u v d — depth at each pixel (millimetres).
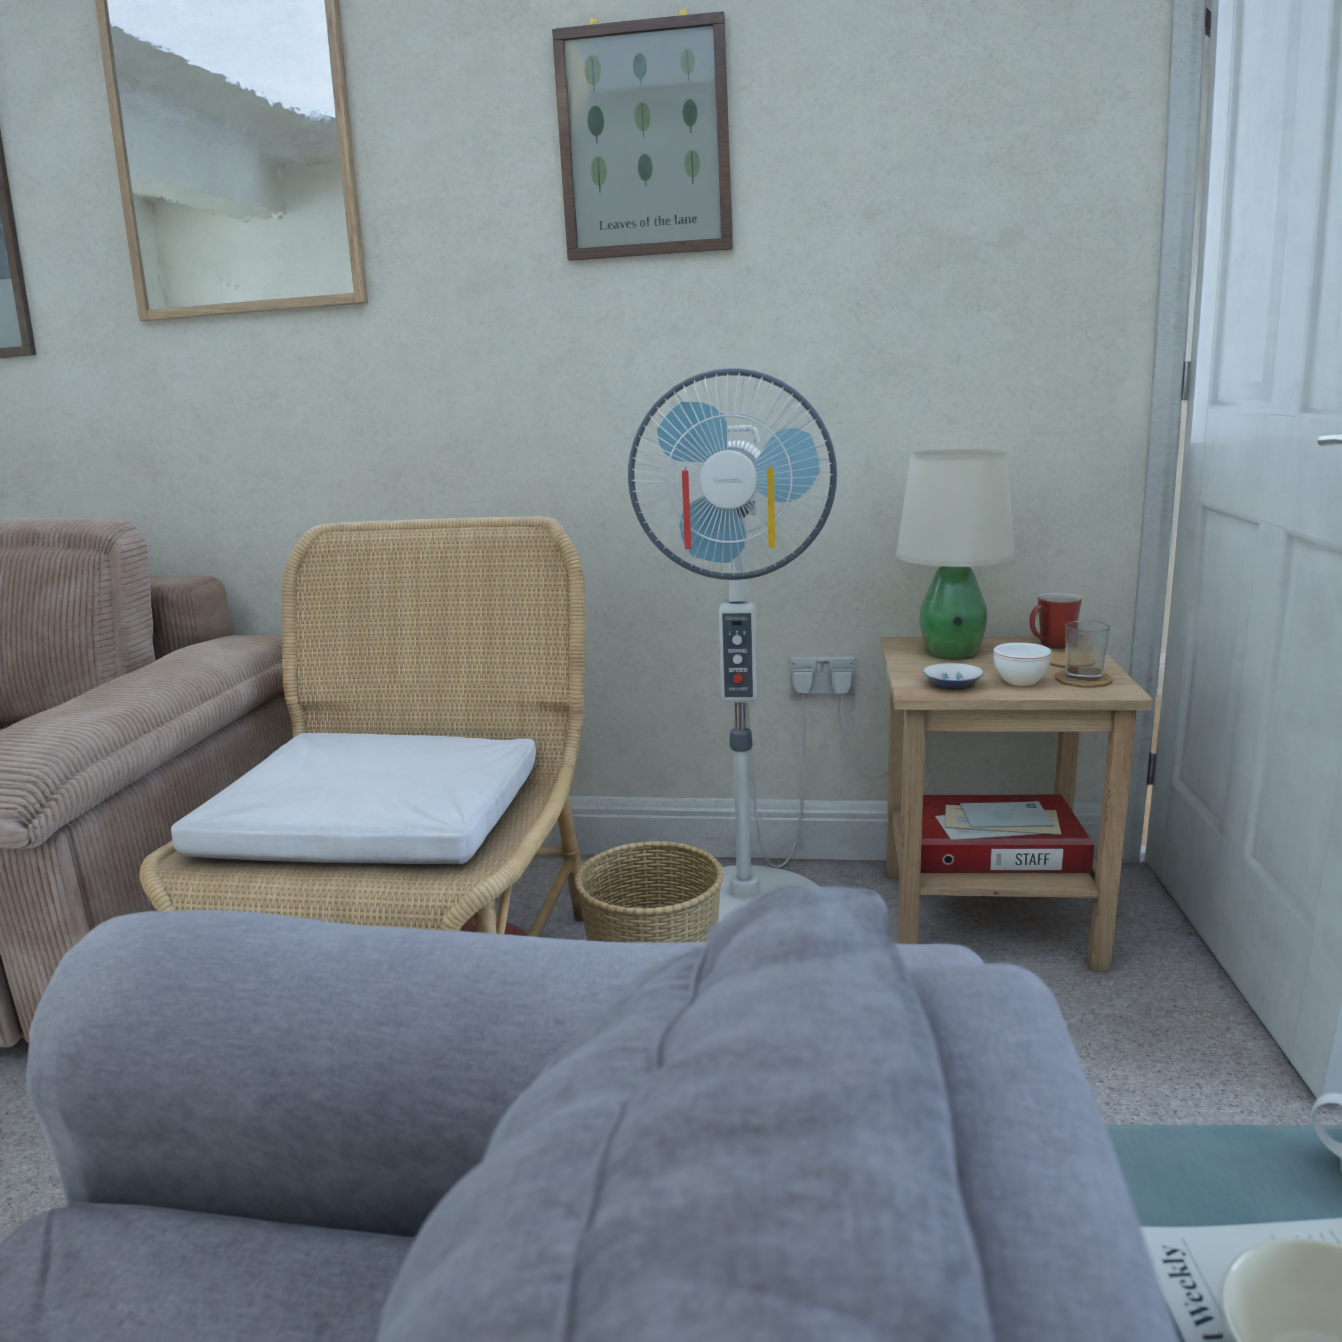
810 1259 361
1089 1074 1619
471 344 2183
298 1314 757
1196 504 1982
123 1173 906
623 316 2124
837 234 2021
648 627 2313
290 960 909
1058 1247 473
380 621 2031
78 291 2265
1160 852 2201
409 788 1681
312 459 2306
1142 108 1878
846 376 2098
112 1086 878
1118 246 1955
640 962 897
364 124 2079
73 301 2274
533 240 2103
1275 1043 1660
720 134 1977
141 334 2275
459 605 2008
